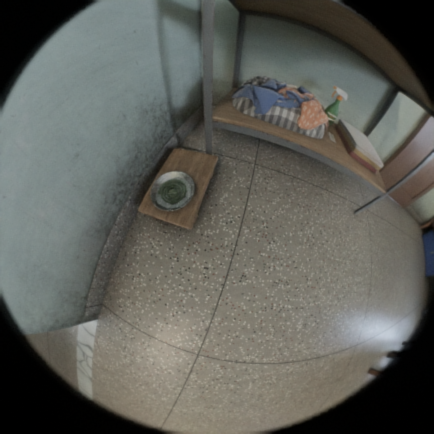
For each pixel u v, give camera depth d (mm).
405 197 505
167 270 434
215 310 376
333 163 394
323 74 365
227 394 166
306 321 333
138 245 468
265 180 630
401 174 429
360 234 501
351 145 385
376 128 400
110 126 274
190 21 239
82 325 244
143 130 419
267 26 250
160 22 157
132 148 401
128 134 357
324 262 448
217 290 411
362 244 472
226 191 593
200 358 274
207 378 220
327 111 469
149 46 213
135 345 268
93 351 184
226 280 428
